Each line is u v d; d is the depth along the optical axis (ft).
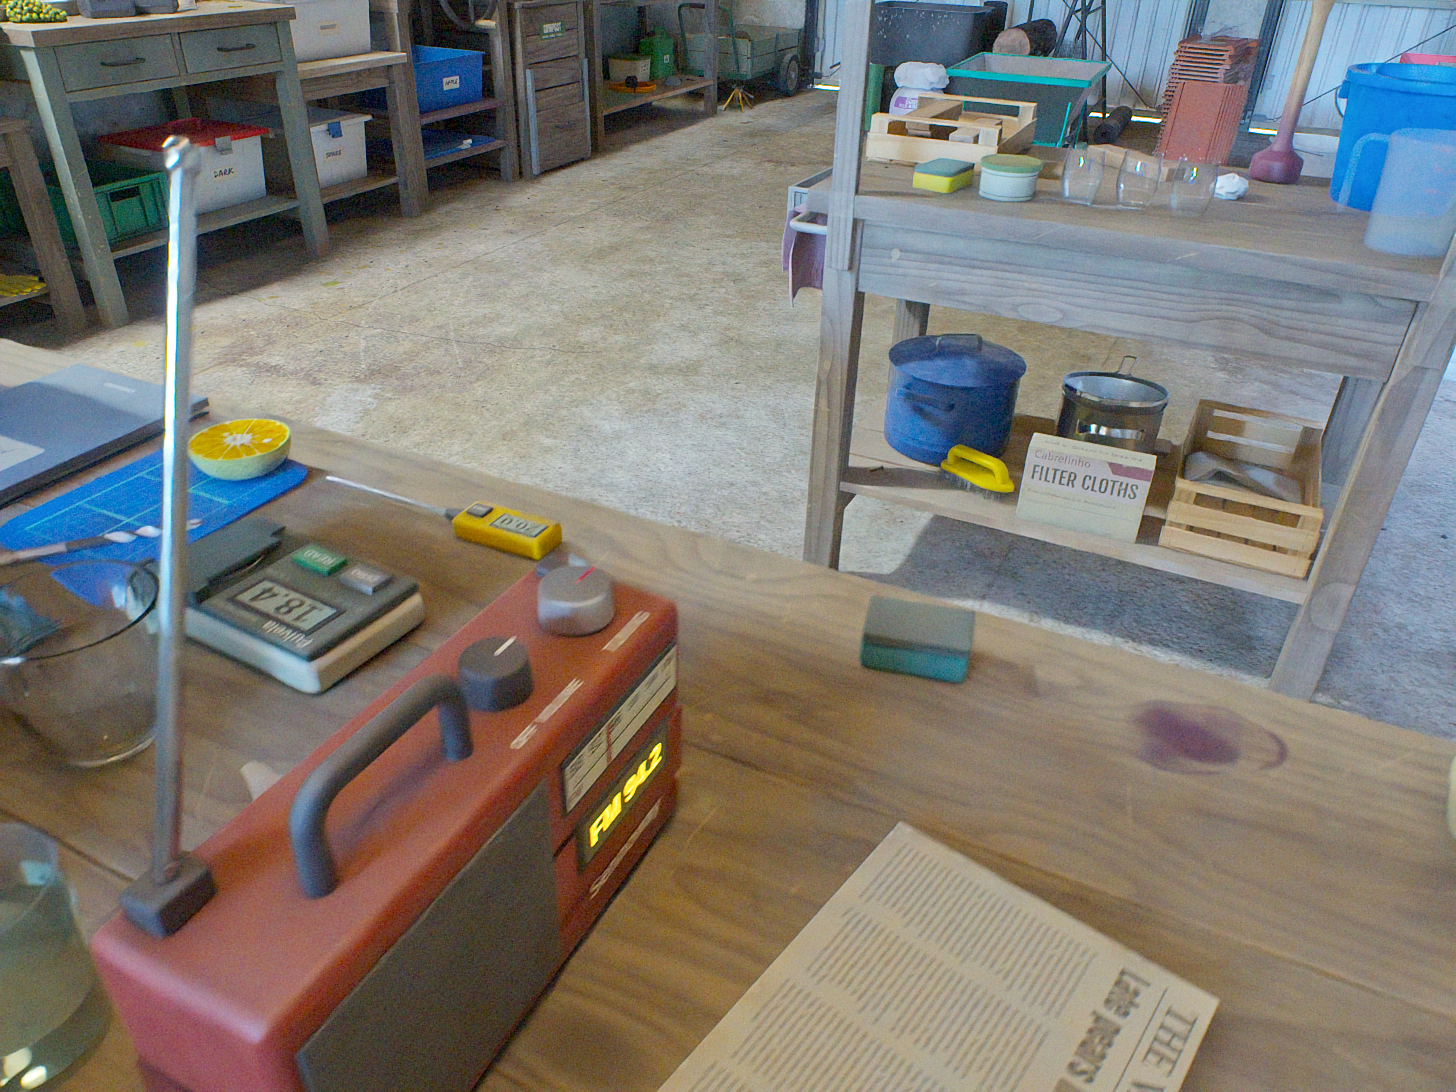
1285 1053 1.362
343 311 10.765
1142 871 1.613
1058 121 11.839
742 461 8.159
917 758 1.812
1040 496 5.848
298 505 2.491
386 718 1.056
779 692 1.952
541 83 15.524
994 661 2.047
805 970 1.423
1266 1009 1.416
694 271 12.191
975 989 1.404
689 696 1.936
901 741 1.847
